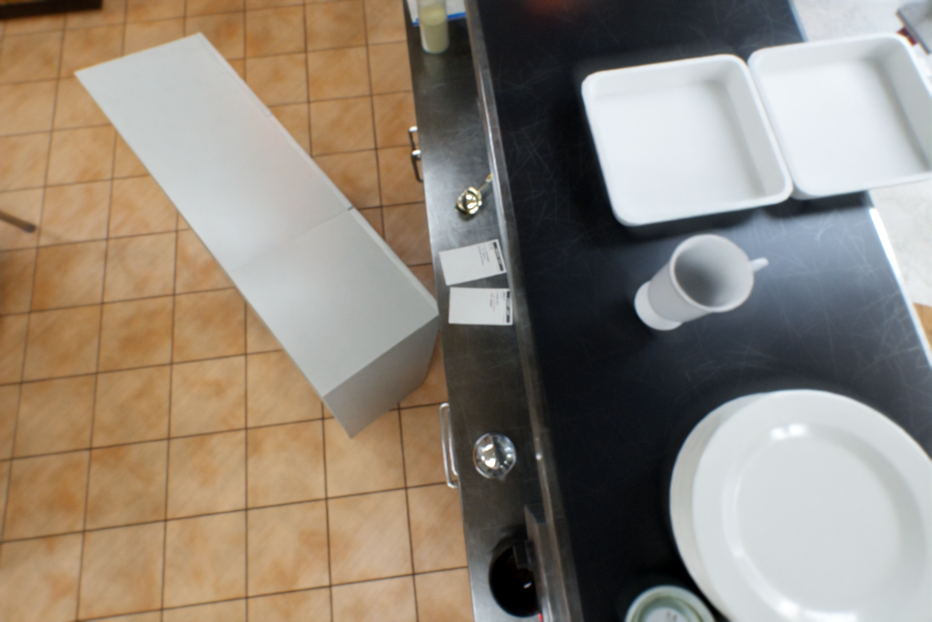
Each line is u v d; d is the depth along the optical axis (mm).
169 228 1955
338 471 1697
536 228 587
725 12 674
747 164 605
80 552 1632
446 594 1590
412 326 1055
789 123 620
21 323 1850
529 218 591
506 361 885
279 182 1148
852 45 620
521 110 633
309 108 2108
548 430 528
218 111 1203
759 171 596
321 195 1154
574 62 653
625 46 660
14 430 1743
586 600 478
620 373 539
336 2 2262
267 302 1017
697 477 444
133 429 1740
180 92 1206
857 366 539
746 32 665
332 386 968
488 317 907
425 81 1052
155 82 1205
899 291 563
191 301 1869
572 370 540
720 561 427
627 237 583
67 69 2169
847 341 547
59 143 2065
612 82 612
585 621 473
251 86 2138
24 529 1652
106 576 1611
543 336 551
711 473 447
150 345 1824
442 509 1661
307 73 2158
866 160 605
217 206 1091
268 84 2140
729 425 457
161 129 1150
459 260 938
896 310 556
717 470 448
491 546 801
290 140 1204
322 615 1577
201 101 1206
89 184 2010
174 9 2257
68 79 2154
